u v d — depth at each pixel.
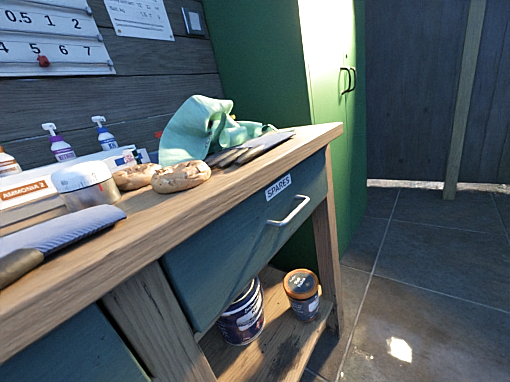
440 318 0.902
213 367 0.702
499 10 1.345
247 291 0.707
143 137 0.768
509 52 1.390
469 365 0.744
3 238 0.202
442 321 0.890
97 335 0.197
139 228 0.208
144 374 0.236
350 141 1.247
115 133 0.699
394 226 1.518
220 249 0.309
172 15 0.815
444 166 1.840
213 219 0.263
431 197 1.765
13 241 0.189
